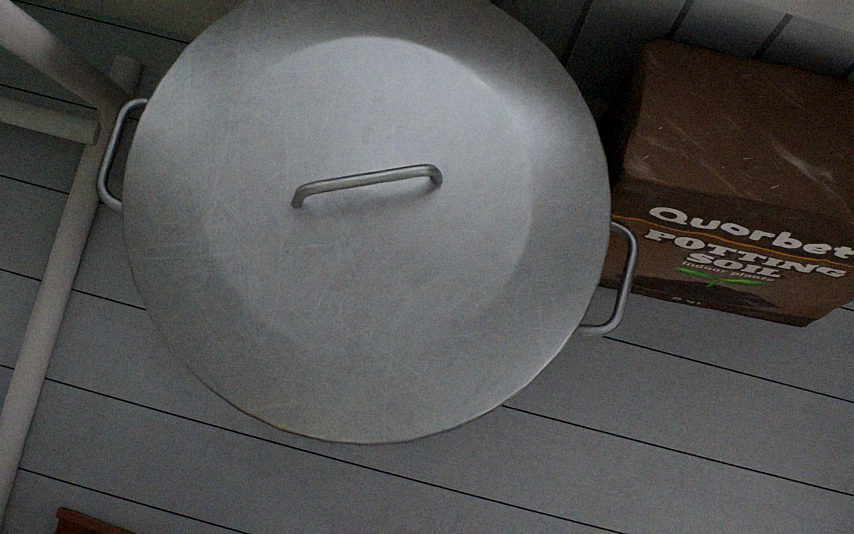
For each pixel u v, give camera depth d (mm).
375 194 910
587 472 1262
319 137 918
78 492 1236
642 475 1264
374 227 907
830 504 1267
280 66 929
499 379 906
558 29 1095
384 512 1247
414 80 930
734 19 990
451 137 923
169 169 918
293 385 895
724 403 1280
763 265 1081
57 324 1246
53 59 1028
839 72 1028
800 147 943
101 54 1315
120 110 978
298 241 905
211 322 900
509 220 916
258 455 1251
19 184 1287
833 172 942
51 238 1279
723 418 1277
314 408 896
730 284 1158
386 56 933
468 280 907
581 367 1280
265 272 901
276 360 896
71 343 1261
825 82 956
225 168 914
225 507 1241
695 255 1091
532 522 1251
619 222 982
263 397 896
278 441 1254
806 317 1250
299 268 902
